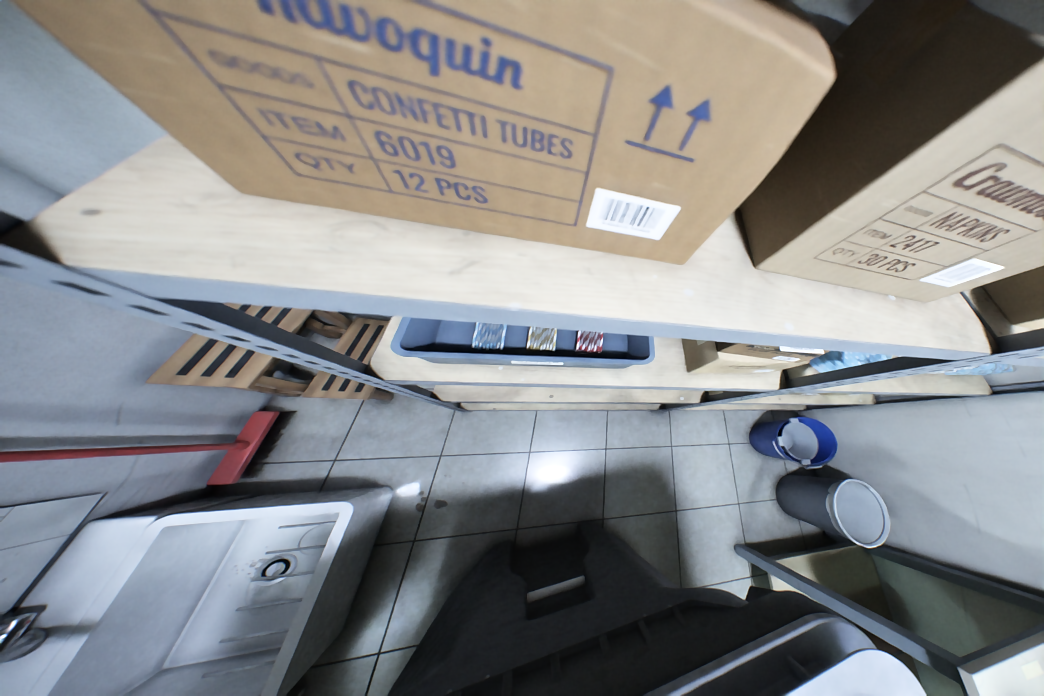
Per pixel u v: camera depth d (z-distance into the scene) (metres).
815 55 0.148
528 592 0.795
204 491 0.948
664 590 0.632
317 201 0.216
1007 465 1.021
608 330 0.281
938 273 0.353
